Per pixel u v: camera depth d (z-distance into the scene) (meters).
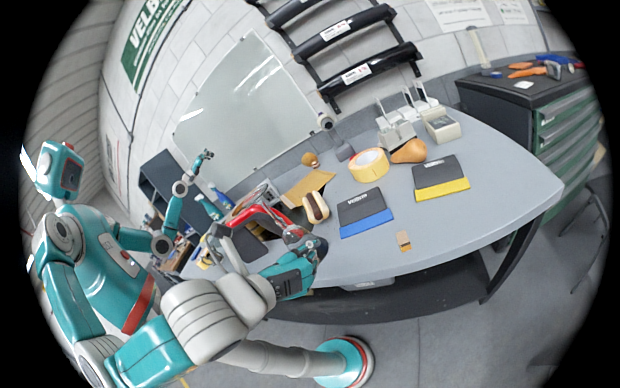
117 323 0.099
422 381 0.386
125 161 1.387
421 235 0.268
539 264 0.320
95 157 1.403
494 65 0.381
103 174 1.947
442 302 0.562
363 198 0.399
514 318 0.284
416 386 0.378
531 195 0.137
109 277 0.124
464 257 0.640
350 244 0.357
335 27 0.462
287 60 0.666
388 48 0.498
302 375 0.414
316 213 0.433
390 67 0.537
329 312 0.881
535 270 0.329
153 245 0.354
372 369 0.575
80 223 0.093
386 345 0.687
